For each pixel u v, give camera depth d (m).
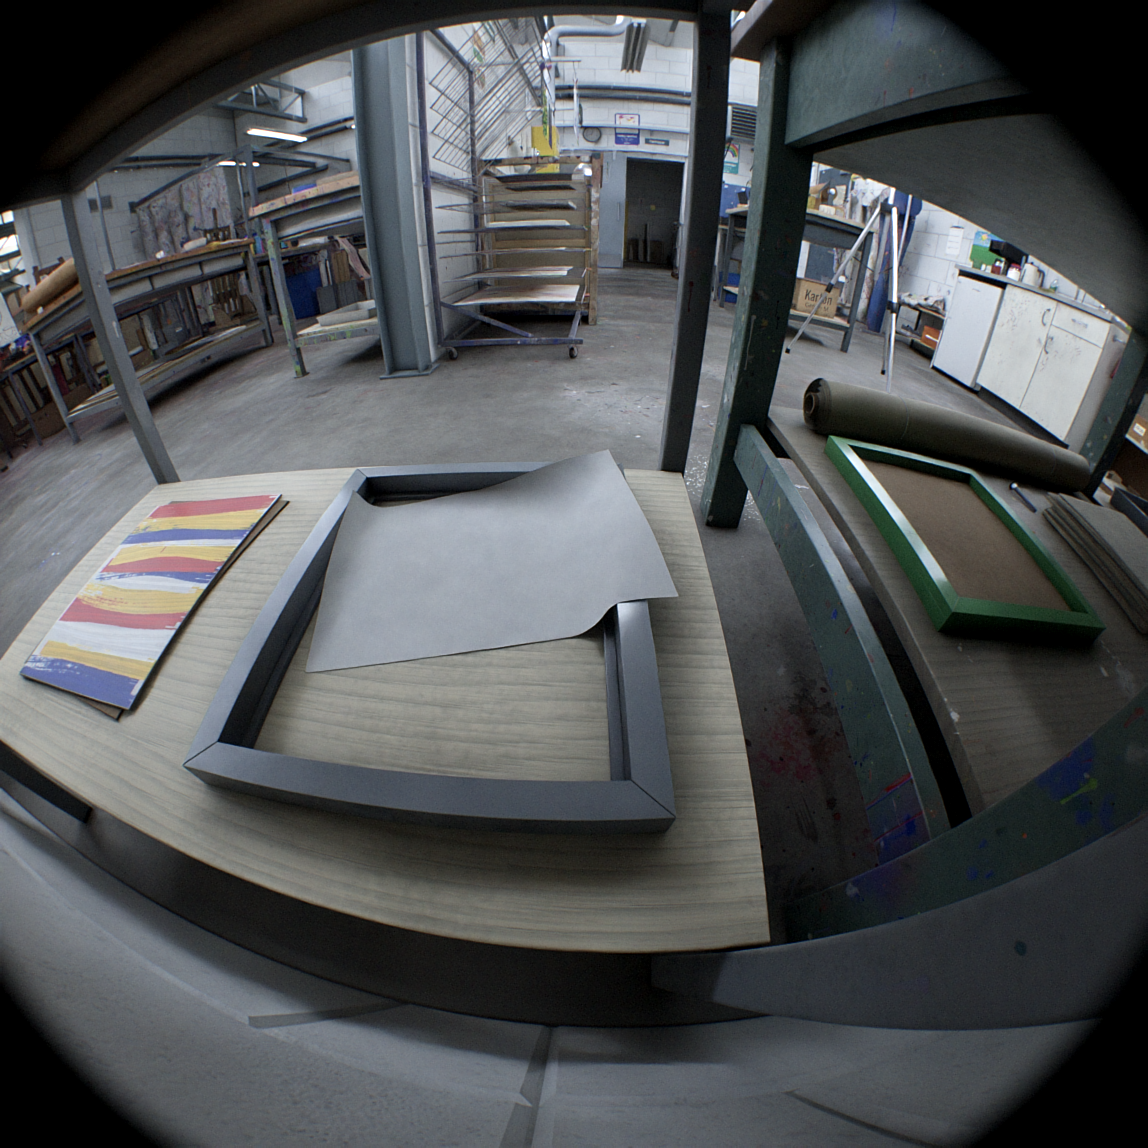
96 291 0.313
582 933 0.182
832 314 2.297
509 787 0.214
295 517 0.442
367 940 0.339
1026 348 1.583
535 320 2.406
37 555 0.821
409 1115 0.079
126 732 0.239
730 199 5.265
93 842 0.339
